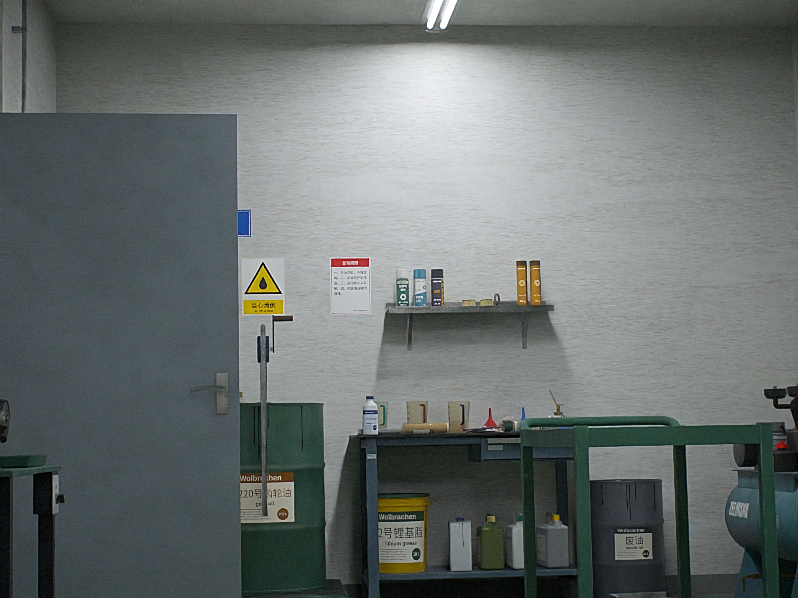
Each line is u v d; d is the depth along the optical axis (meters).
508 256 7.717
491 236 7.719
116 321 5.349
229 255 5.421
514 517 7.361
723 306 7.788
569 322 7.710
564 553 7.200
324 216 7.655
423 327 7.643
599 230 7.771
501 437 7.527
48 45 7.352
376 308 7.632
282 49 7.722
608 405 7.685
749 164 7.875
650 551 7.215
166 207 5.411
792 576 6.682
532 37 7.842
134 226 5.390
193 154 5.442
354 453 7.550
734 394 7.747
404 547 7.093
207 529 5.316
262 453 6.802
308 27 7.745
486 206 7.733
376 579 6.931
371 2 7.378
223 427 5.358
